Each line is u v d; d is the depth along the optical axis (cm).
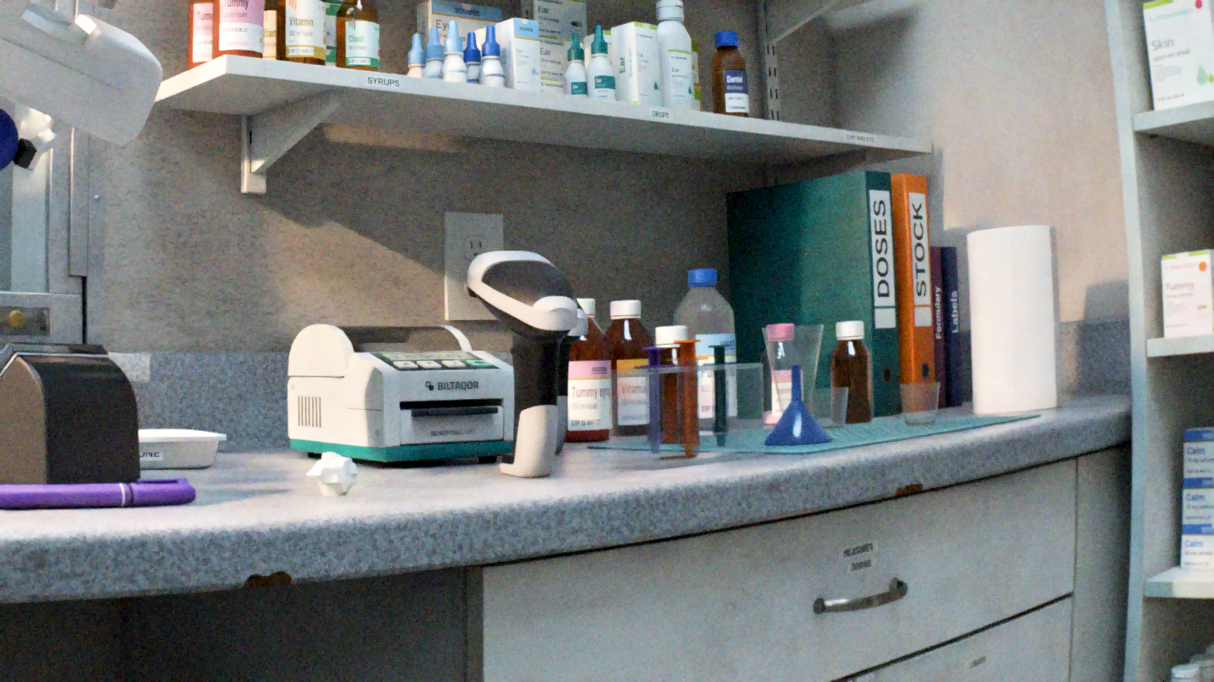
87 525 70.6
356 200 157.0
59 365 83.8
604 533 88.4
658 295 180.3
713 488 94.5
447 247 162.3
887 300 161.8
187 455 111.5
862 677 104.6
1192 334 126.0
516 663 85.9
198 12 137.5
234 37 131.6
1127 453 134.6
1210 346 121.8
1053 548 123.6
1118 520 132.1
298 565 76.0
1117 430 129.0
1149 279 130.6
